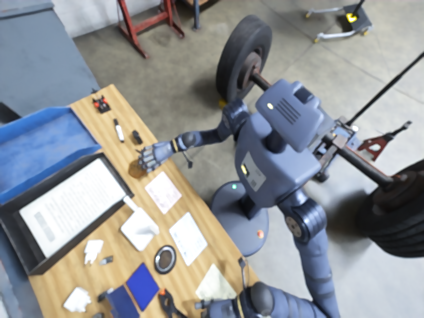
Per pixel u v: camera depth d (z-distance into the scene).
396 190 1.548
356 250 1.774
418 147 2.287
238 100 0.795
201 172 1.951
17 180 0.860
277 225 1.792
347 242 1.793
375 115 2.450
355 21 3.013
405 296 1.676
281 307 0.610
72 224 0.785
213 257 0.785
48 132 0.959
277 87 0.511
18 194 0.819
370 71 2.769
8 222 0.762
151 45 2.681
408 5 3.390
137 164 0.911
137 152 0.956
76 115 0.990
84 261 0.755
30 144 0.928
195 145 0.913
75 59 1.427
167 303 0.716
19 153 0.907
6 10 1.134
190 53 2.697
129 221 0.789
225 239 0.817
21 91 1.351
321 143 2.228
